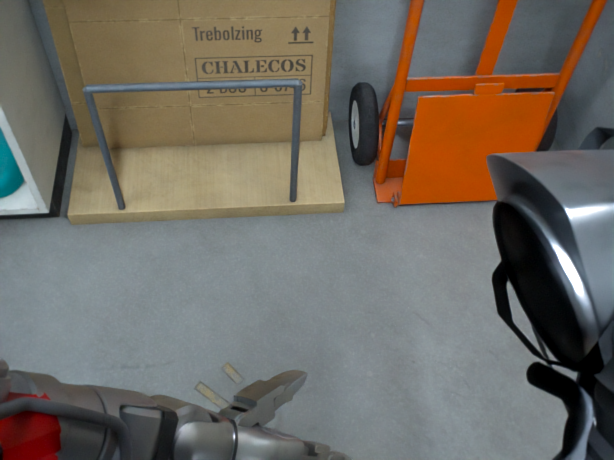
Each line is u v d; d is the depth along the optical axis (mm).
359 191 1619
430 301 1447
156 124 1574
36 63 1422
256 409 547
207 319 1401
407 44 1280
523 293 233
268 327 1396
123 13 1361
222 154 1619
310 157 1624
